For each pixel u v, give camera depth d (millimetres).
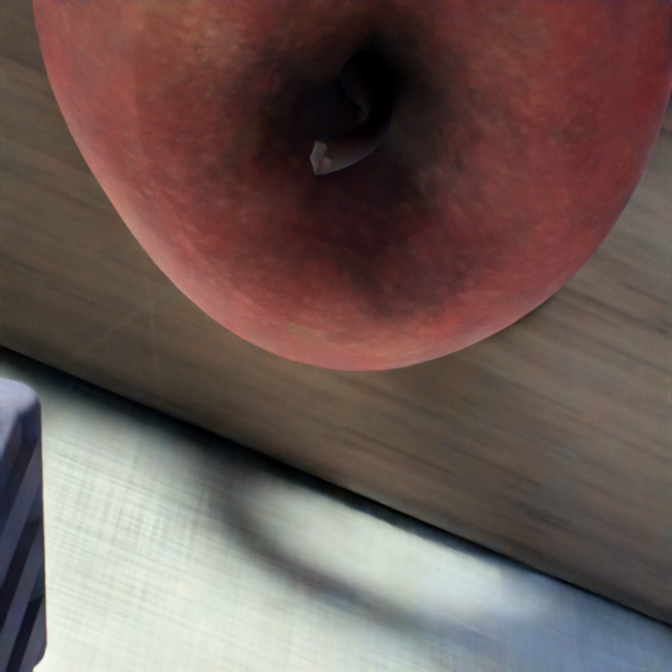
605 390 243
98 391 255
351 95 171
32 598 91
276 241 170
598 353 240
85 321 244
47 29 173
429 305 171
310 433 250
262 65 165
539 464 249
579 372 242
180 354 245
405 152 171
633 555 256
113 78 164
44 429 243
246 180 168
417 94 169
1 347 254
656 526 253
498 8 156
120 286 241
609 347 240
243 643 224
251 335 181
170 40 159
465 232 168
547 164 164
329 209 171
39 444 88
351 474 253
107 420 250
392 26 165
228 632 225
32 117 229
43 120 230
